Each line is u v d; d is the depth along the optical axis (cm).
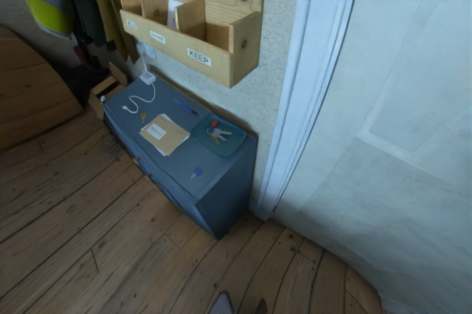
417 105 35.7
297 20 39.0
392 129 42.2
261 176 88.9
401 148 42.7
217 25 54.5
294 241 107.0
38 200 113.9
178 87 90.0
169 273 90.2
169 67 85.7
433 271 58.3
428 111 34.7
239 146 64.4
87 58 161.1
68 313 85.4
